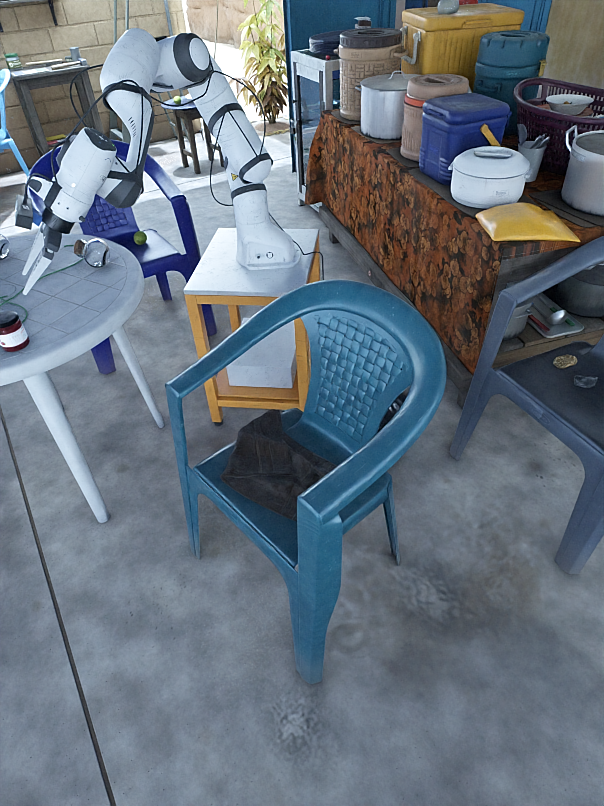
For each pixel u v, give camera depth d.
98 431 2.098
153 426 2.104
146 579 1.605
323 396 1.399
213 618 1.504
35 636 1.489
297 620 1.246
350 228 2.811
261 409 2.149
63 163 1.084
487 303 1.719
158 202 3.864
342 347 1.317
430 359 1.117
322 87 2.903
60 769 1.246
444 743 1.249
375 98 2.302
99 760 1.261
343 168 2.710
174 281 2.973
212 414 2.047
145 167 2.317
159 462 1.959
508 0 3.114
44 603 1.562
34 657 1.445
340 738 1.267
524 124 2.022
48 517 1.796
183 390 1.243
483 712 1.294
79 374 2.379
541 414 1.491
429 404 1.071
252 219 1.688
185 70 1.292
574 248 1.672
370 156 2.353
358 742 1.259
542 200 1.802
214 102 1.442
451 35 2.399
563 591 1.515
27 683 1.395
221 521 1.751
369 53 2.430
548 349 2.082
